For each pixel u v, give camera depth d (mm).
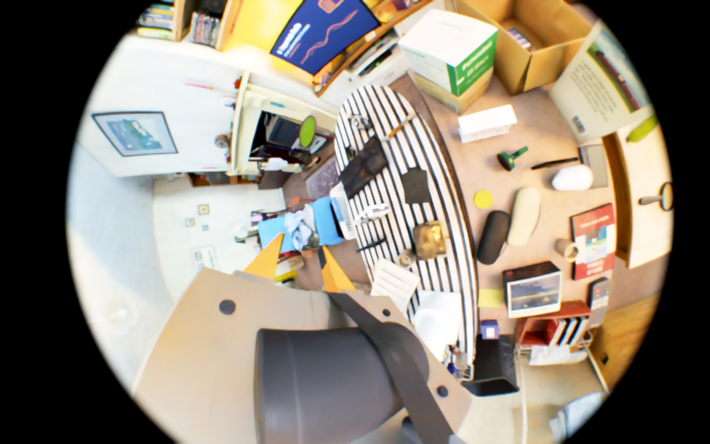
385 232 435
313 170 1986
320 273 2378
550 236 192
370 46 646
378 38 595
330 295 68
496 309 283
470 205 320
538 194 188
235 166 1335
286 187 2790
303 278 3042
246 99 605
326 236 1465
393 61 756
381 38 584
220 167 1195
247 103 644
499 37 101
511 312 215
